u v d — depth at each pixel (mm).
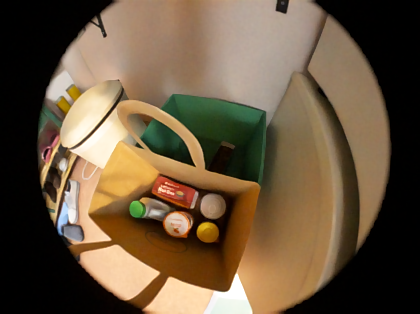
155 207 302
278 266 92
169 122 87
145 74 322
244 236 138
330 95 100
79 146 144
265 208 224
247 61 225
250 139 442
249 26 149
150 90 390
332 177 76
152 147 317
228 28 165
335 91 89
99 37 160
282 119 259
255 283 106
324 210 72
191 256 177
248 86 286
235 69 254
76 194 329
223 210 291
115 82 202
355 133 60
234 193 297
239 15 132
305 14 77
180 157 483
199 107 372
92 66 279
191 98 345
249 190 203
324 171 90
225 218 369
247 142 465
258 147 286
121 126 227
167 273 96
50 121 268
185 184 429
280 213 159
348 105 69
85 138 146
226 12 132
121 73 323
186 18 154
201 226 267
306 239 79
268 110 333
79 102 143
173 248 187
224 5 118
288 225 124
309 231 81
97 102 154
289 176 172
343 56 58
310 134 136
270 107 321
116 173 200
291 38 138
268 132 362
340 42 52
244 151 499
